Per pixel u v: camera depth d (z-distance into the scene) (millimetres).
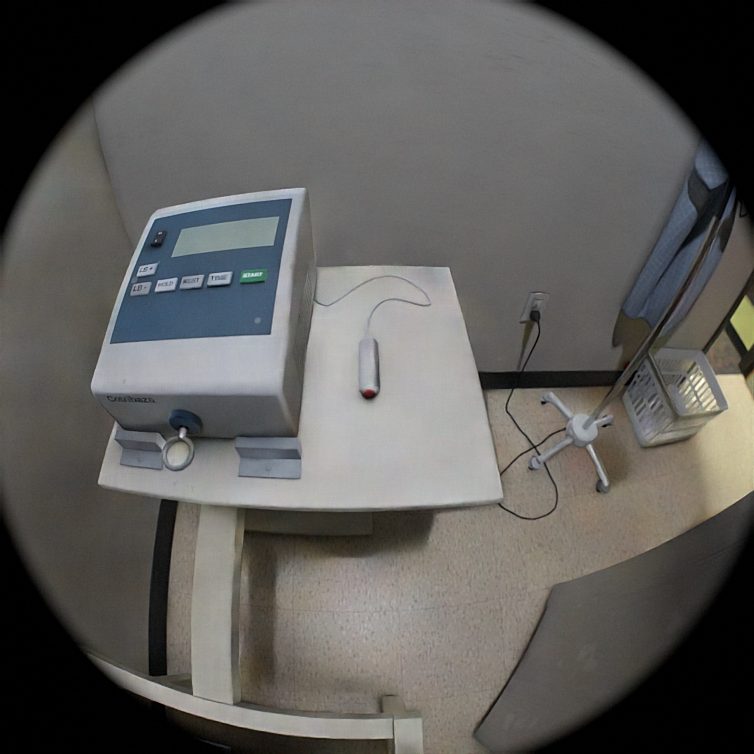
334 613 875
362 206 787
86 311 622
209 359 410
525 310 1054
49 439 487
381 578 948
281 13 389
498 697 691
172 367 403
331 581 936
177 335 422
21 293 393
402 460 494
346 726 322
